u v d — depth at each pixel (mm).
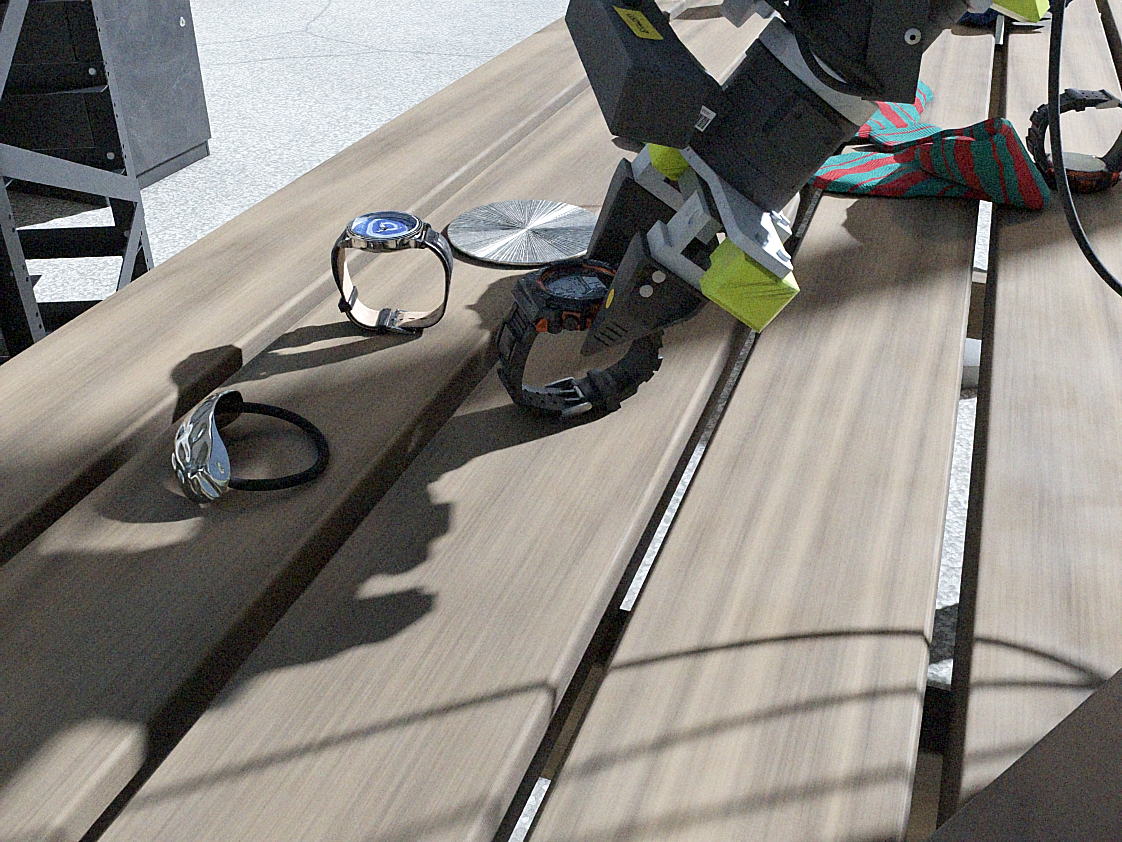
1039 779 305
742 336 624
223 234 695
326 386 537
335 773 339
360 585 414
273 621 423
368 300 616
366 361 558
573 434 501
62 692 366
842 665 379
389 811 327
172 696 369
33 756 342
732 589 412
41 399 526
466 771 340
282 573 424
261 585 415
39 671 374
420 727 355
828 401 527
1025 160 712
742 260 395
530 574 419
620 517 450
